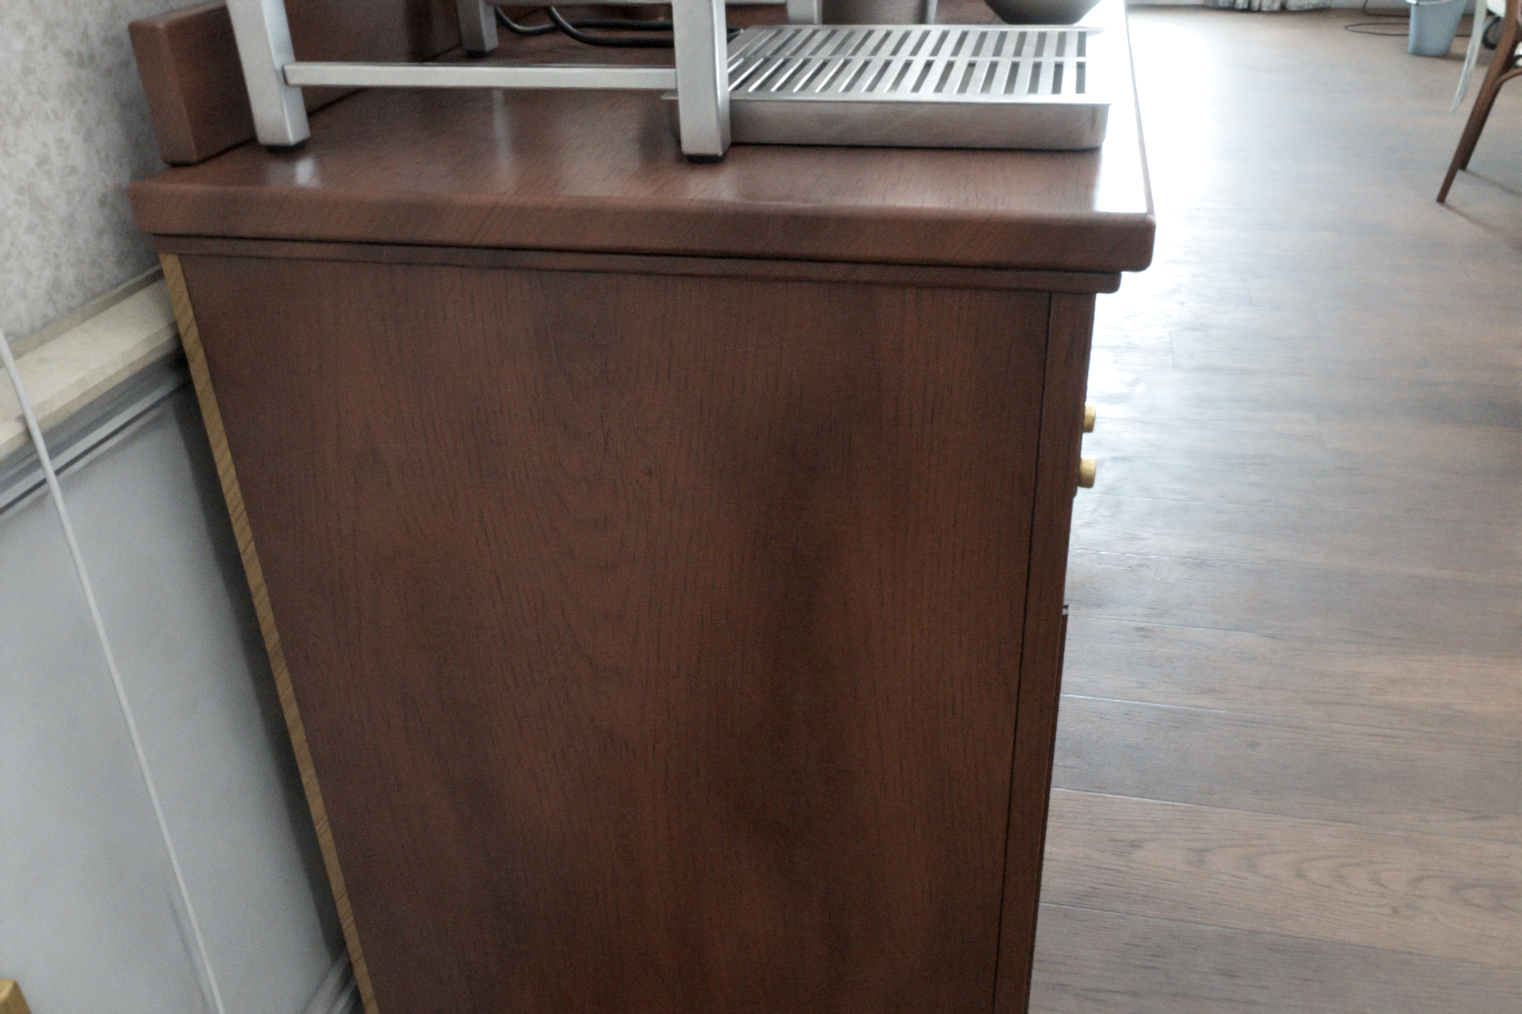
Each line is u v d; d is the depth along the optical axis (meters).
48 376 0.669
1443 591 1.928
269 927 0.954
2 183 0.659
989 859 0.796
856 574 0.714
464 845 0.894
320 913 1.024
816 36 0.838
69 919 0.748
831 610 0.730
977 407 0.650
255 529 0.794
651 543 0.734
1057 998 1.318
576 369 0.689
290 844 0.973
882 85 0.702
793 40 0.829
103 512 0.749
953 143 0.678
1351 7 6.309
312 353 0.721
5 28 0.653
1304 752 1.629
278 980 0.971
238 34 0.692
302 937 1.000
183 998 0.859
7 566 0.682
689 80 0.652
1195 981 1.330
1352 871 1.453
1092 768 1.616
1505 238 3.294
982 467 0.665
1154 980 1.333
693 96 0.655
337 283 0.695
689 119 0.662
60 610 0.722
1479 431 2.373
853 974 0.873
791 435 0.681
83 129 0.710
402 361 0.711
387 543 0.777
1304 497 2.185
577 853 0.873
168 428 0.799
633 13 1.088
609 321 0.671
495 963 0.950
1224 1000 1.309
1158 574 1.995
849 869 0.826
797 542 0.713
